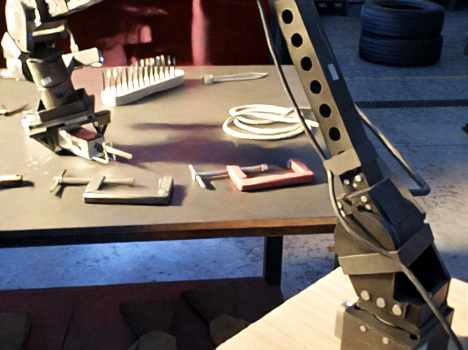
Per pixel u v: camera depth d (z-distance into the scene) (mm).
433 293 662
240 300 1764
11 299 1755
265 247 1823
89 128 1224
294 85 1514
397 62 5082
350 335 691
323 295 827
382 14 5015
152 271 2338
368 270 653
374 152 675
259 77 1561
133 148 1134
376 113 4032
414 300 650
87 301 1750
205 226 893
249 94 1442
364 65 5130
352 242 662
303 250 2490
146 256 2432
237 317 1695
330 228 983
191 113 1314
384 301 656
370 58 5213
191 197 959
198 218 898
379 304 660
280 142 1172
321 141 1180
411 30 4980
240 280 1874
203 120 1276
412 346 639
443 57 5417
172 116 1295
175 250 2475
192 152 1121
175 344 1556
